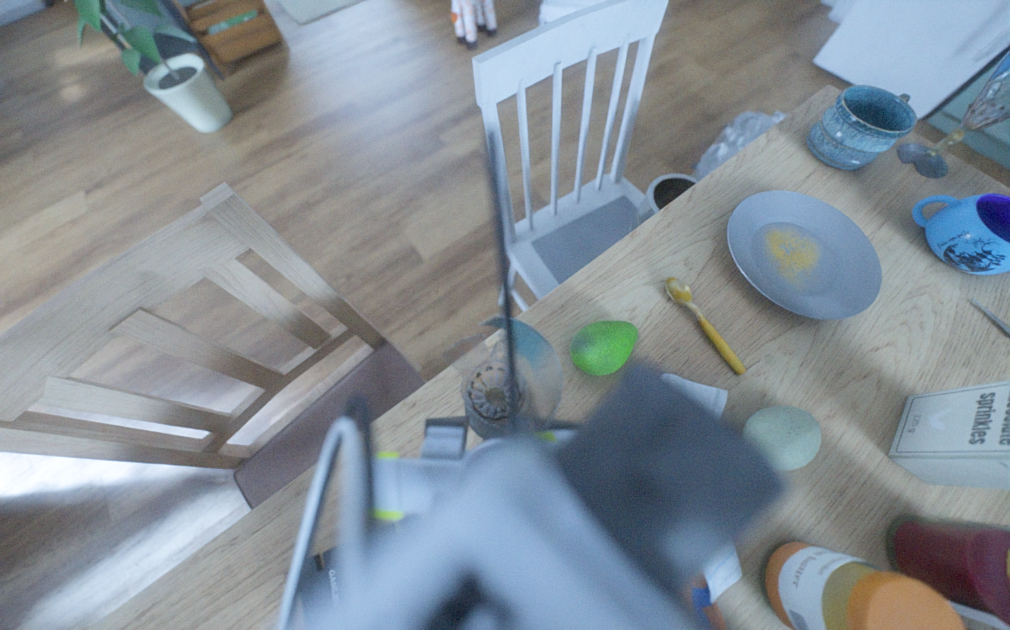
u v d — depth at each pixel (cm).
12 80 206.0
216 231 38.8
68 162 168.5
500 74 49.4
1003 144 141.1
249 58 199.5
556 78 56.0
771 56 182.1
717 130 158.5
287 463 63.2
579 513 8.6
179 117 178.9
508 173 151.0
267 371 57.8
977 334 38.8
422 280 130.2
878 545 30.7
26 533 97.6
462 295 126.9
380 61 191.0
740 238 44.0
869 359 38.2
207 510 99.6
